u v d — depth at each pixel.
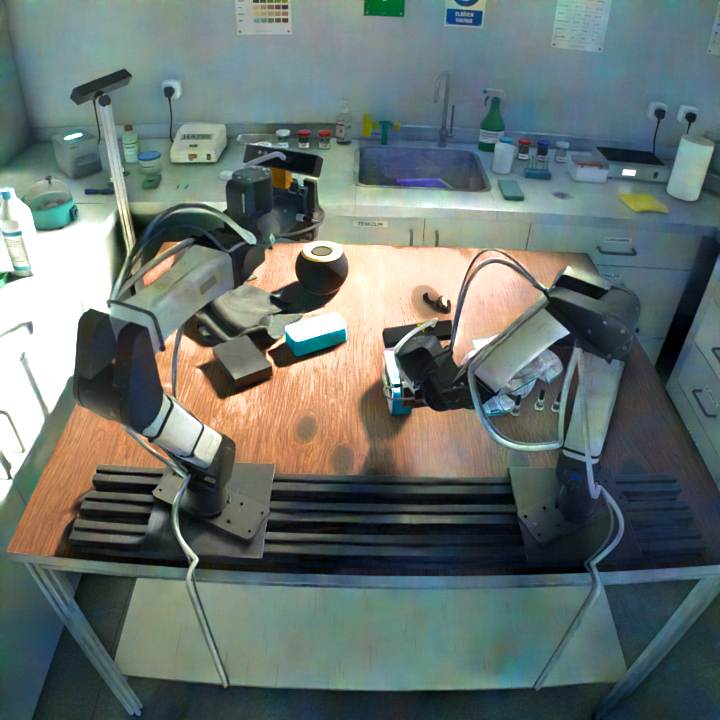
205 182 1.982
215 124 2.212
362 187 1.962
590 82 2.204
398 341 1.036
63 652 1.570
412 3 2.057
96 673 1.531
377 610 1.501
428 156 2.283
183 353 1.368
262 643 1.418
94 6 2.057
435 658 1.396
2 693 1.203
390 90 2.260
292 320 1.472
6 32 2.080
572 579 0.946
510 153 2.058
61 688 1.485
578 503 0.924
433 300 1.534
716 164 2.009
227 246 0.786
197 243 0.795
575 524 0.946
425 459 1.132
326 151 2.232
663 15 2.025
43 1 2.036
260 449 1.142
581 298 0.745
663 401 1.269
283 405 1.241
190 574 0.864
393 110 2.309
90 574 1.783
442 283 1.632
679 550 0.923
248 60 2.195
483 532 0.984
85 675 1.523
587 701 1.500
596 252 1.964
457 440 1.172
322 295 1.571
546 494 1.009
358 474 1.100
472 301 1.565
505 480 1.041
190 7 2.071
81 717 1.427
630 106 2.252
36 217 1.666
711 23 2.025
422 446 1.158
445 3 2.050
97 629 1.638
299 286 1.603
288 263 1.698
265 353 1.339
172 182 1.983
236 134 2.351
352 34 2.132
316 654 1.400
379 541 0.938
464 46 2.146
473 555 0.919
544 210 1.867
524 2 2.036
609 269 2.002
